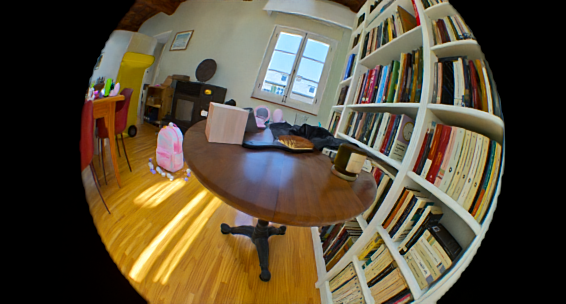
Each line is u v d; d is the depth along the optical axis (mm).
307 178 268
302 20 1662
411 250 232
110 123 364
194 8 1458
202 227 755
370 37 805
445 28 125
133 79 940
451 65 194
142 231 411
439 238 157
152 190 778
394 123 518
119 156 760
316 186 245
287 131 680
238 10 1589
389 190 416
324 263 652
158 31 1481
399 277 201
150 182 836
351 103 1080
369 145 691
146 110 1787
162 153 1047
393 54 625
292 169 289
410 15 375
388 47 585
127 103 582
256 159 283
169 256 412
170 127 1078
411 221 296
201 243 633
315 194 217
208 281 410
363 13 1005
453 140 210
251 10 1604
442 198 196
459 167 173
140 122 1826
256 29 1715
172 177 1025
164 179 982
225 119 294
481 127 105
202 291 328
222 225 788
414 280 139
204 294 316
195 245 595
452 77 224
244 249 729
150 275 186
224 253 642
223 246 689
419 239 224
